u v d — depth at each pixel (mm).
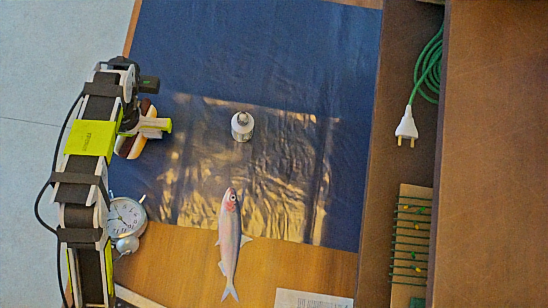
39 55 2069
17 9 2113
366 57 1329
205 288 1164
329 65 1316
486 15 528
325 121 1278
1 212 1908
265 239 1199
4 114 2001
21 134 1985
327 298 1174
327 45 1329
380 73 831
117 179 1213
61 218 845
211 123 1260
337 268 1192
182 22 1323
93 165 850
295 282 1179
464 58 514
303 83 1301
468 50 517
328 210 1222
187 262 1176
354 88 1305
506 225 474
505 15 529
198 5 1337
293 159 1250
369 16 1359
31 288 1848
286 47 1323
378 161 794
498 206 478
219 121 1263
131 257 1171
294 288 1175
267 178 1235
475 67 513
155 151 1235
